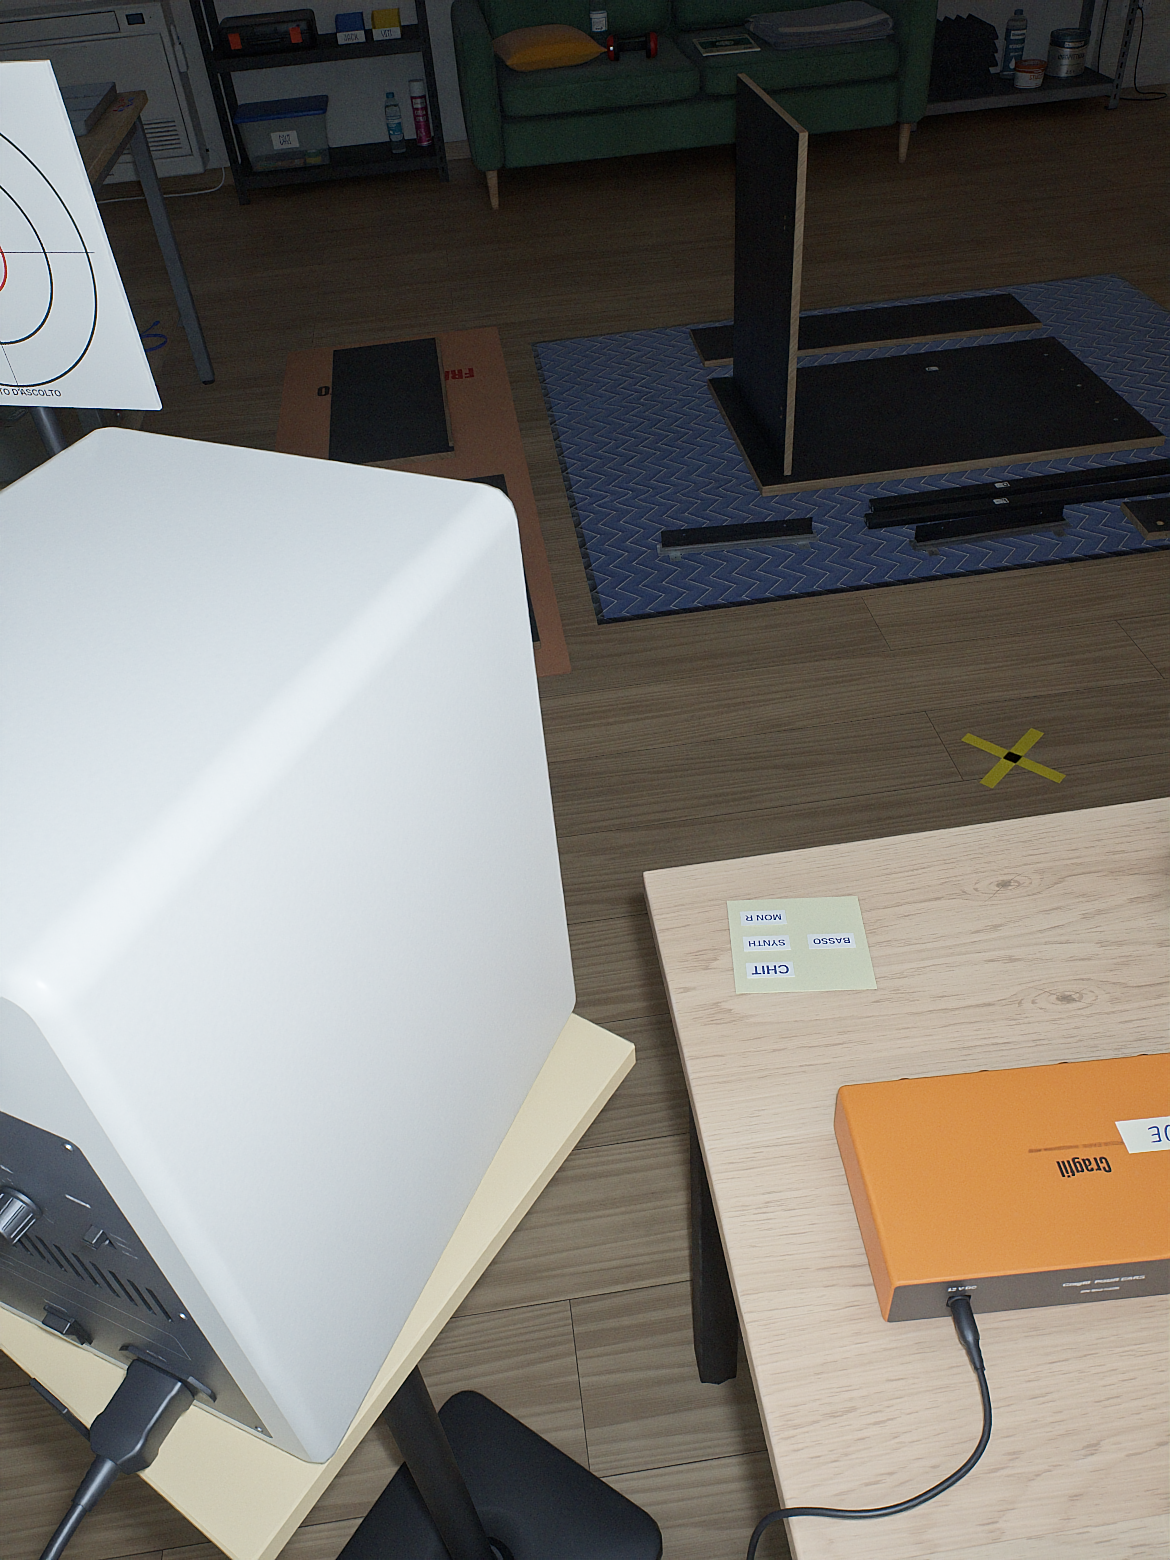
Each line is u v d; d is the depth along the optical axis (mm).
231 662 378
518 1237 1431
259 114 4656
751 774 2022
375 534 432
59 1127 340
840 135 4942
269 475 473
